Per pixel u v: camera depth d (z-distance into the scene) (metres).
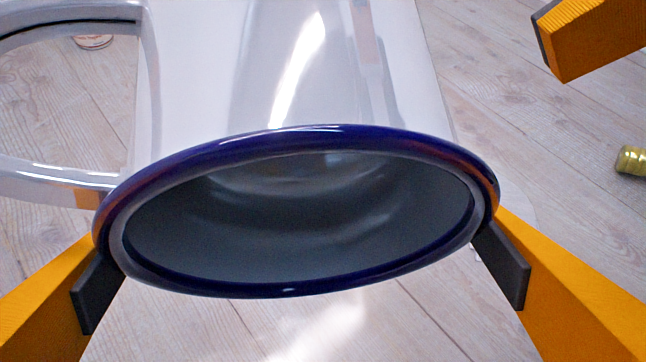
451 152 0.076
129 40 0.648
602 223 0.478
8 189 0.088
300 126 0.067
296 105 0.075
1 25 0.101
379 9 0.094
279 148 0.067
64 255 0.097
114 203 0.076
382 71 0.084
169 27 0.094
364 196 0.149
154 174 0.070
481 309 0.408
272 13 0.085
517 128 0.569
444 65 0.648
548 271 0.087
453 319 0.401
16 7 0.102
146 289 0.405
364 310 0.402
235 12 0.086
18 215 0.448
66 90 0.572
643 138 0.568
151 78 0.092
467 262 0.439
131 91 0.577
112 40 0.642
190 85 0.082
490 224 0.109
